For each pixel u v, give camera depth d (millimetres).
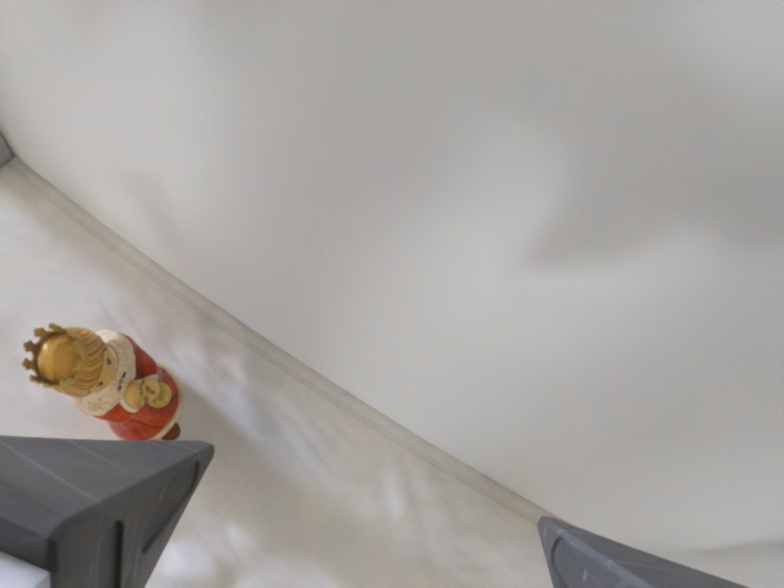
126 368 224
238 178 193
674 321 127
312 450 307
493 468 300
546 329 162
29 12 179
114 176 267
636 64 84
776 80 70
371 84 123
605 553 74
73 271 331
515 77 100
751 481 162
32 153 332
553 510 307
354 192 161
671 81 82
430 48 106
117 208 307
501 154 118
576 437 210
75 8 160
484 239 145
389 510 297
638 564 68
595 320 146
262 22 124
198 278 320
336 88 130
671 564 70
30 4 173
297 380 329
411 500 303
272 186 185
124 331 318
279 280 248
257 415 311
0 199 346
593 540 82
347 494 297
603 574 69
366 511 294
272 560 266
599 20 81
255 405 314
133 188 264
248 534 271
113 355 219
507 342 181
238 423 305
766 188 85
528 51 94
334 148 149
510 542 300
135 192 267
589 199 114
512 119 109
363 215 168
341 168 155
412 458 318
